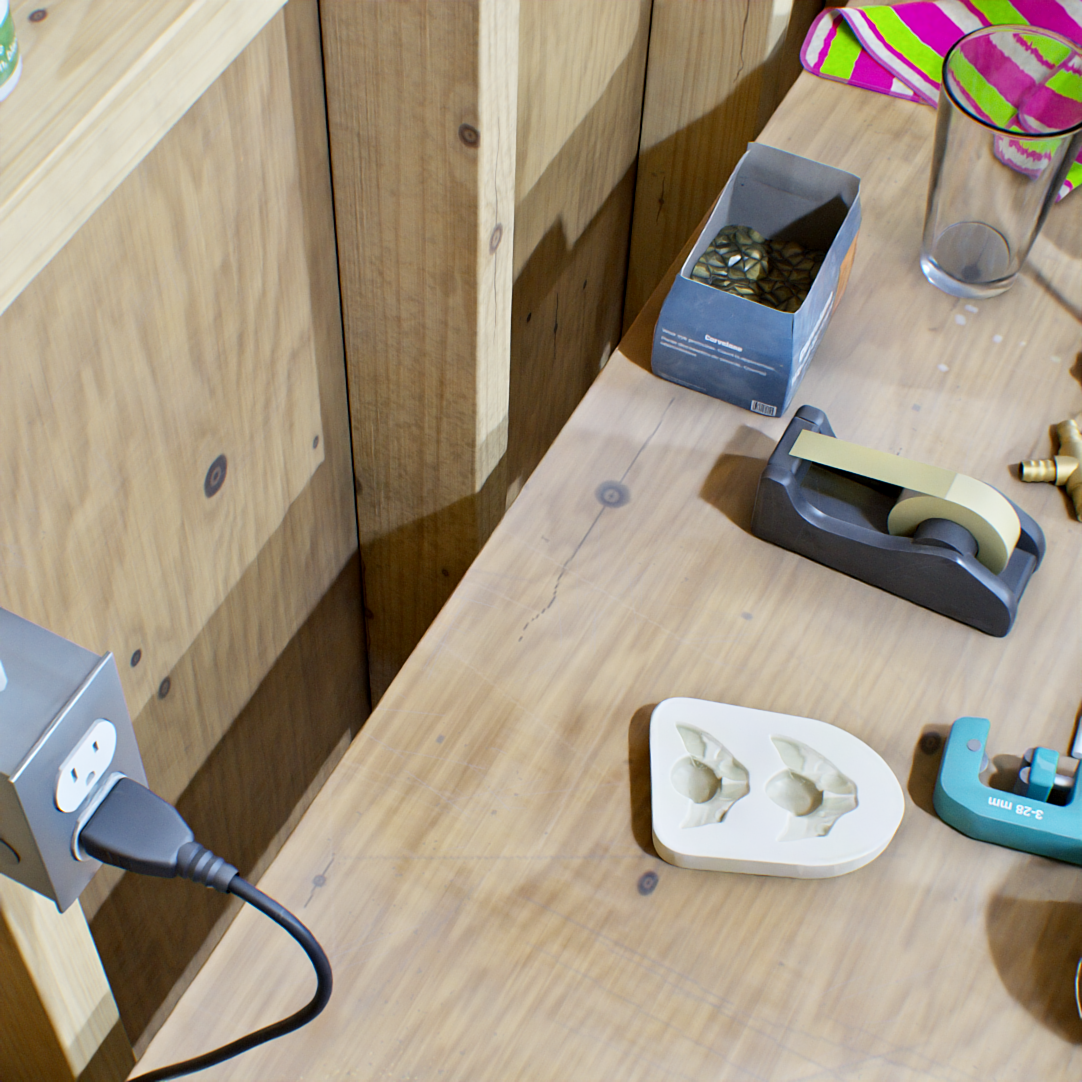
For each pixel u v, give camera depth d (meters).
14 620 0.720
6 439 0.866
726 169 1.499
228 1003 0.967
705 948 0.990
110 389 0.932
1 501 0.884
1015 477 1.157
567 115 1.353
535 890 1.005
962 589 1.076
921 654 1.088
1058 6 1.373
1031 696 1.076
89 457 0.941
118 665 1.064
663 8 1.413
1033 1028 0.971
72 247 0.851
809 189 1.197
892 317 1.223
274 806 1.391
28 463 0.892
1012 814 1.005
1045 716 1.069
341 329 1.151
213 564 1.123
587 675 1.075
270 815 1.391
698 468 1.155
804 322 1.131
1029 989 0.982
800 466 1.095
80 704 0.701
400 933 0.990
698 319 1.140
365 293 1.114
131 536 1.015
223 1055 0.840
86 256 0.864
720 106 1.456
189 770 1.218
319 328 1.122
